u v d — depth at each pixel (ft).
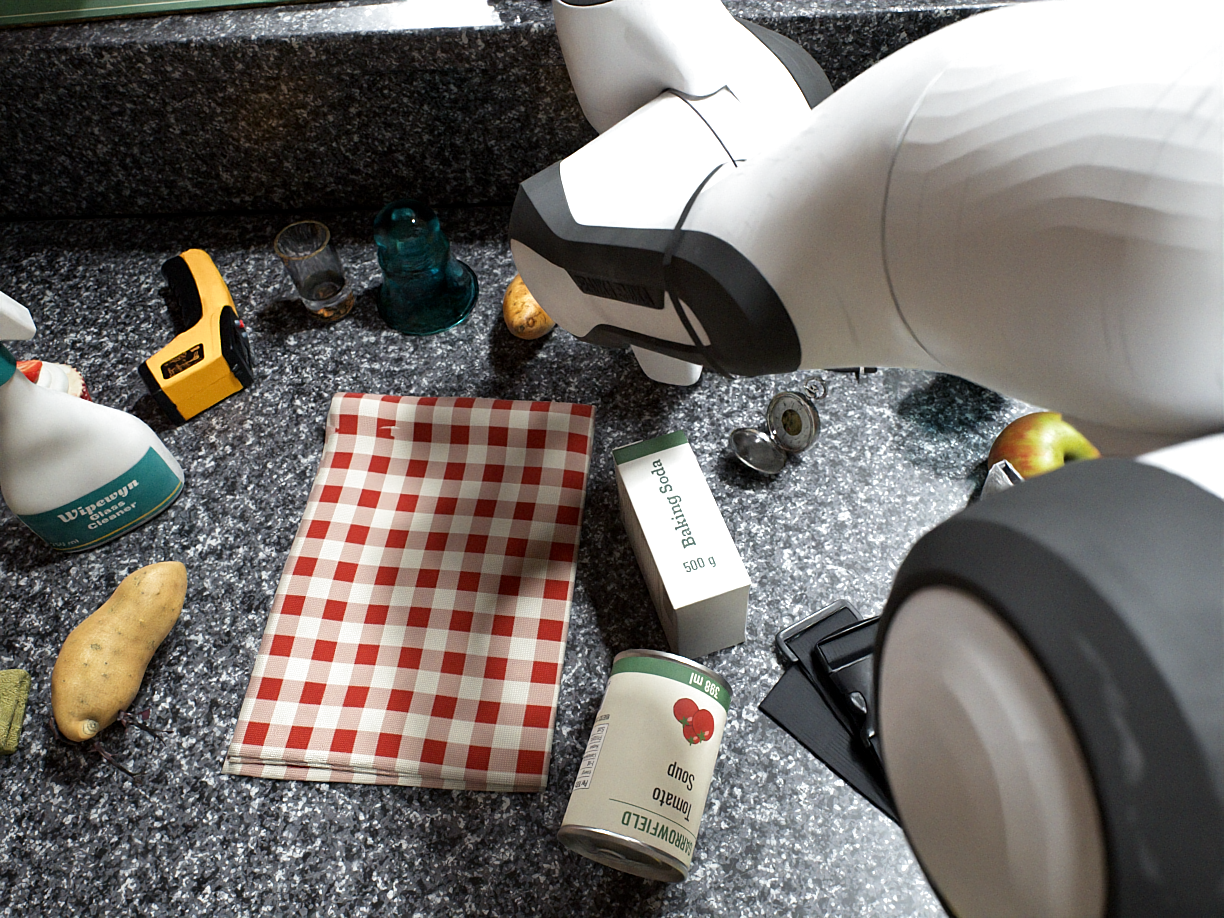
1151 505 0.532
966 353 0.868
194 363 2.535
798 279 1.044
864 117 0.948
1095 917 0.490
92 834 2.034
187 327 2.632
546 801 2.012
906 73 0.922
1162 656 0.470
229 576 2.349
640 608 2.234
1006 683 0.523
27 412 2.086
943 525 0.619
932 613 0.593
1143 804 0.462
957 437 2.432
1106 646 0.484
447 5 2.463
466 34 2.413
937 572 0.593
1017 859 0.517
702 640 2.083
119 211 3.076
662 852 1.734
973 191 0.778
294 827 2.016
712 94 1.582
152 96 2.719
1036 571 0.526
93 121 2.794
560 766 2.049
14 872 2.002
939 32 0.966
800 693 2.090
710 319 1.143
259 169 2.922
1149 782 0.462
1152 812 0.460
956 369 0.936
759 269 1.071
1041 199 0.716
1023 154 0.735
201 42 2.455
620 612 2.232
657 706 1.850
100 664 2.000
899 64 0.956
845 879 1.894
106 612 2.053
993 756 0.524
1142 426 0.758
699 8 1.596
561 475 2.419
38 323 2.851
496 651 2.179
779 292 1.071
